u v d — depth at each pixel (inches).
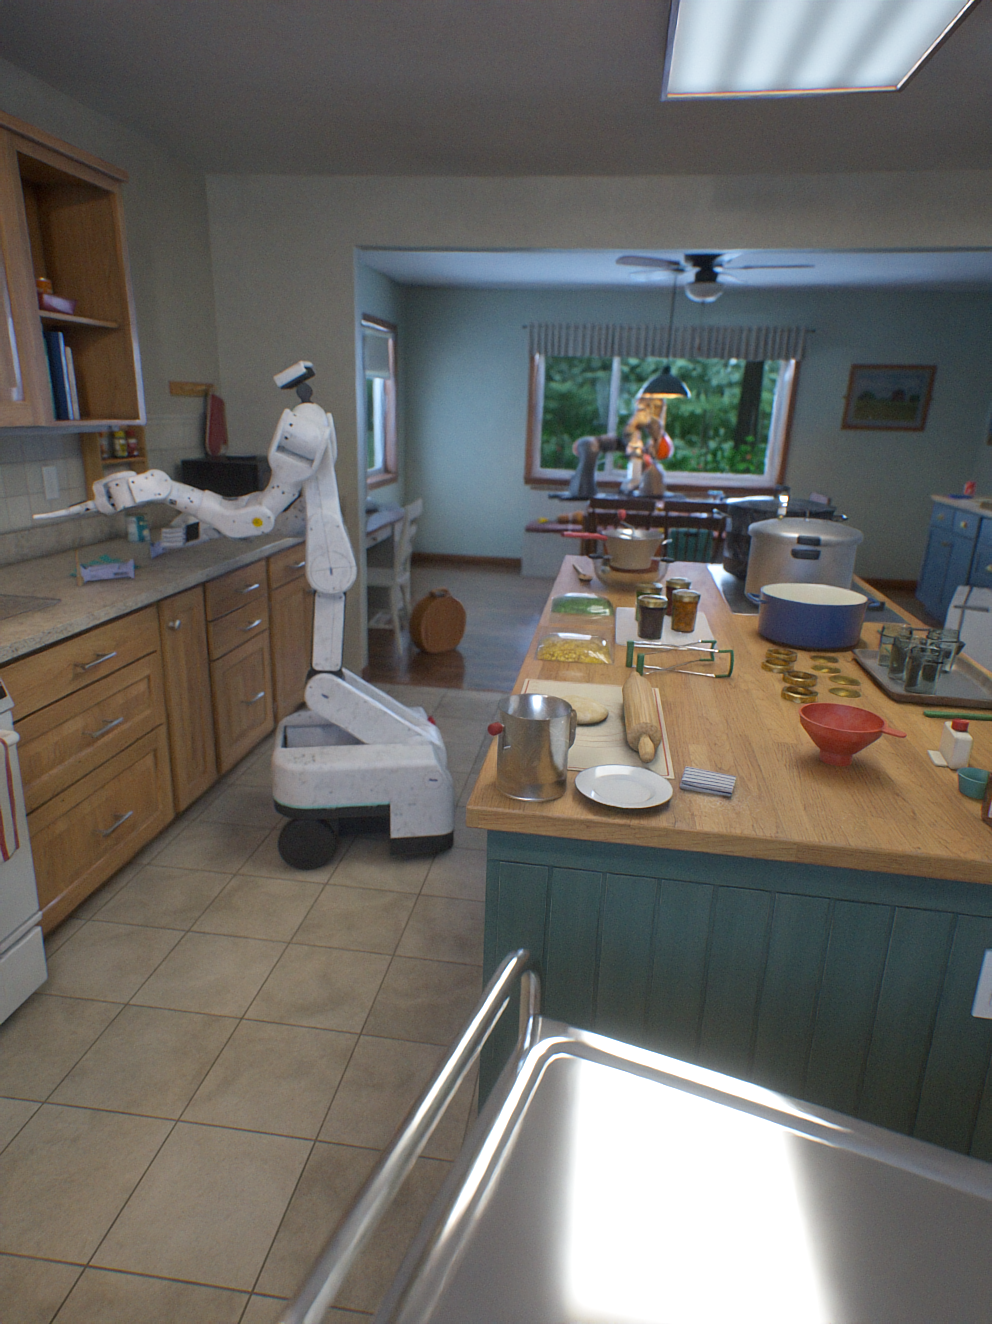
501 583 283.27
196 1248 60.67
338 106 115.09
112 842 97.79
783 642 84.32
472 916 99.27
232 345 161.94
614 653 80.39
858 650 81.14
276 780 105.30
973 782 52.14
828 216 141.21
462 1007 84.49
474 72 101.53
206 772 119.30
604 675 73.69
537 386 297.99
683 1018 52.47
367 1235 23.34
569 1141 31.50
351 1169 66.81
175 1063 76.64
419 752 108.08
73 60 104.41
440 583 279.92
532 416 297.19
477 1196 29.16
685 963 51.32
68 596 94.80
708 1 74.56
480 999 31.84
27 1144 68.50
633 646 75.67
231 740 126.68
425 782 106.39
